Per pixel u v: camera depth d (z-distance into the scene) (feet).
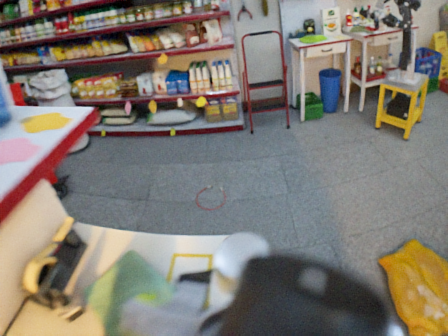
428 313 1.107
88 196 4.776
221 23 7.629
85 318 0.666
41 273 0.817
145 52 6.871
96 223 3.939
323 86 6.812
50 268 0.873
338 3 7.233
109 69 8.392
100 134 7.687
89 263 1.020
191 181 5.147
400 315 1.260
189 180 5.191
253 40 7.800
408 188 3.165
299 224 3.360
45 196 1.192
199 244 1.165
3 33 7.613
